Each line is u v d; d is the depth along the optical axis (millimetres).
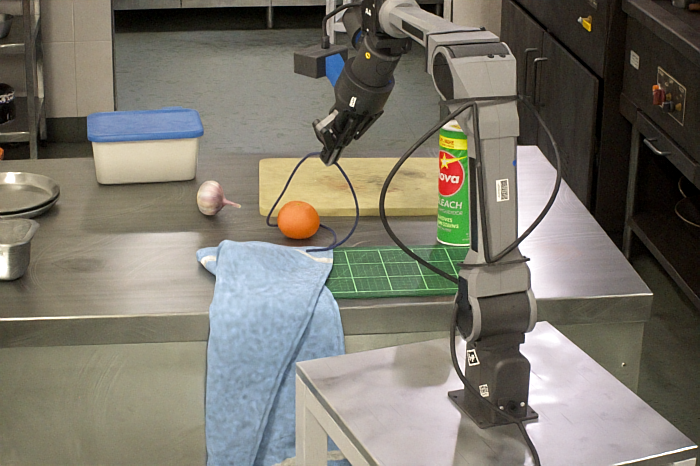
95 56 5493
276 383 1999
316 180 2422
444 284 2050
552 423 1709
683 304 4225
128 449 2035
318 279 2040
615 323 2054
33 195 2351
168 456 2046
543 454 1640
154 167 2429
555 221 2297
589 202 4485
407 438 1674
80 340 1954
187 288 2034
